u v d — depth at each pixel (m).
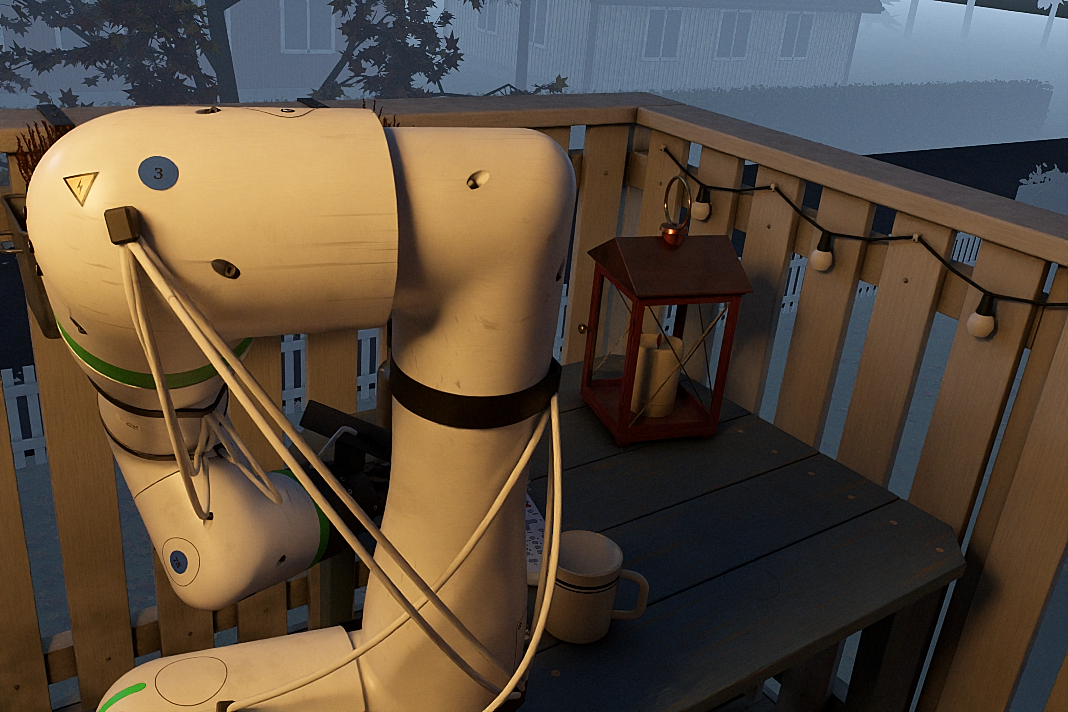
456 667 0.685
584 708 0.956
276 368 1.699
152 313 0.484
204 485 0.769
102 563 1.661
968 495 1.442
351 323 0.537
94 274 0.466
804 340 1.656
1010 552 1.400
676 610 1.104
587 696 0.971
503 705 0.736
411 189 0.518
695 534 1.246
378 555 0.691
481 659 0.690
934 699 1.579
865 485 1.394
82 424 1.548
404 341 0.592
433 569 0.655
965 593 1.498
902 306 1.484
